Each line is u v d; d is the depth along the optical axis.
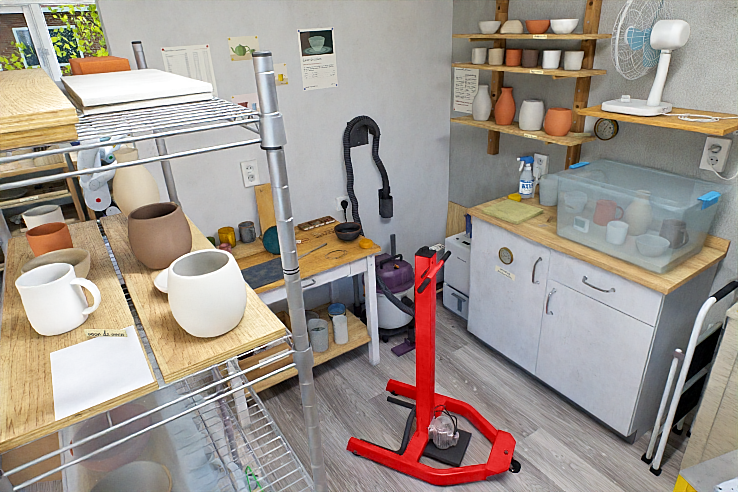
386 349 2.868
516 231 2.276
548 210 2.453
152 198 1.252
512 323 2.505
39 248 1.026
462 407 2.324
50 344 0.795
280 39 2.336
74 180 4.374
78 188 4.413
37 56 4.009
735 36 1.755
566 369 2.280
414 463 2.033
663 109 1.849
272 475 2.109
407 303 2.794
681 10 1.875
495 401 2.449
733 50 1.772
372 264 2.468
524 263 2.317
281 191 0.662
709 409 1.809
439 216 3.386
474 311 2.743
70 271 0.816
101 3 1.889
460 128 3.080
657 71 1.828
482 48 2.523
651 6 1.960
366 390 2.561
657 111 1.831
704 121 1.723
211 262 0.840
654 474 2.026
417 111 2.962
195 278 0.737
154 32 2.025
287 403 2.500
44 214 1.133
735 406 1.734
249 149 2.432
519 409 2.393
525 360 2.500
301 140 2.580
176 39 2.080
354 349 2.881
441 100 3.042
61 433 1.138
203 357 0.746
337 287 2.953
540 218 2.364
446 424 2.112
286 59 2.385
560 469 2.072
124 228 1.240
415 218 3.258
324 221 2.749
